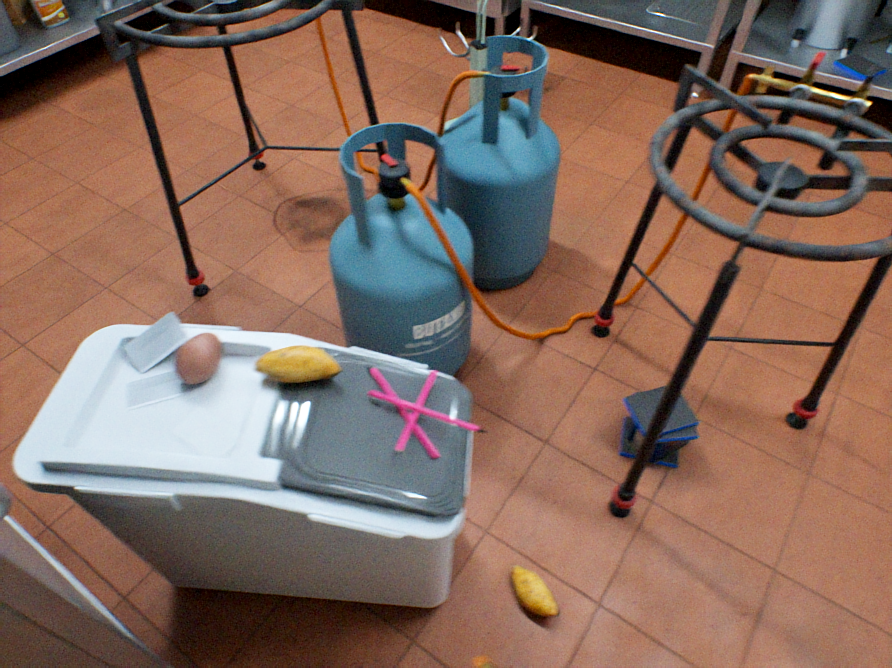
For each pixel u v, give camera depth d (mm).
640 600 1174
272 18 2857
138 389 889
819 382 1298
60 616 727
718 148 952
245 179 2058
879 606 1161
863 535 1248
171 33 1332
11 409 1479
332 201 1974
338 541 899
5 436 1431
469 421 926
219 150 2171
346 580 1045
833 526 1261
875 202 1925
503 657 1114
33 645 714
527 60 2558
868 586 1185
